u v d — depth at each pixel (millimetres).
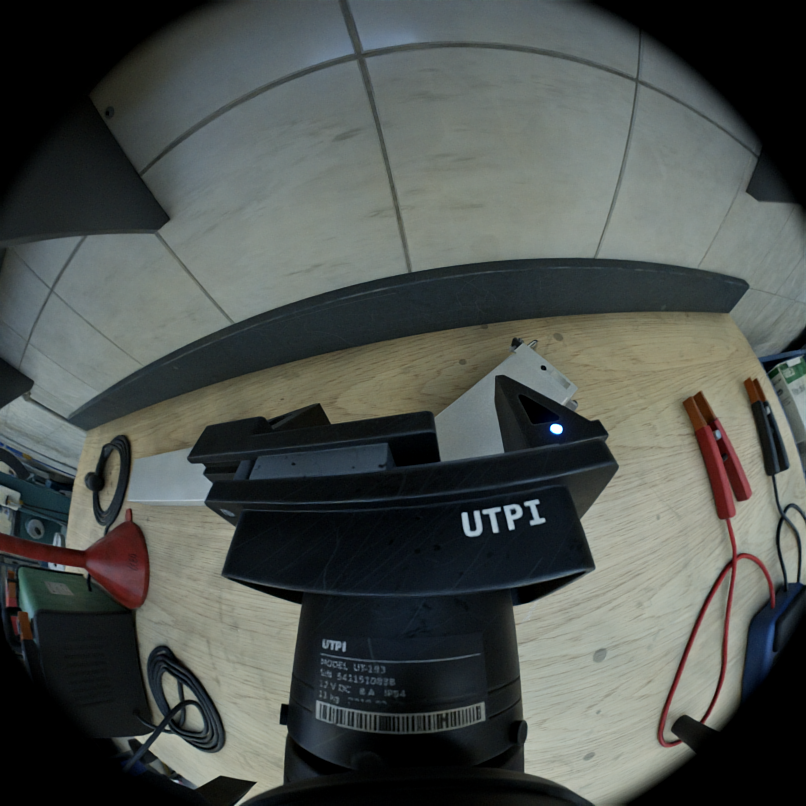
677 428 169
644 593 121
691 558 116
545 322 250
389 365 261
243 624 169
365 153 122
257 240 169
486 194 152
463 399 190
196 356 253
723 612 74
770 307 162
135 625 168
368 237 184
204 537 214
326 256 196
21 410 256
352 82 75
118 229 83
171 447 279
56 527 849
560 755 66
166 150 79
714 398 165
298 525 52
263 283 209
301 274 208
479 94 82
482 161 128
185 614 176
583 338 233
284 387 277
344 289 223
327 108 89
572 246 187
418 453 66
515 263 201
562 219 163
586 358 223
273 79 63
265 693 134
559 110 81
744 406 145
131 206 86
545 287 214
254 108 77
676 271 169
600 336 230
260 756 92
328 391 262
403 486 50
